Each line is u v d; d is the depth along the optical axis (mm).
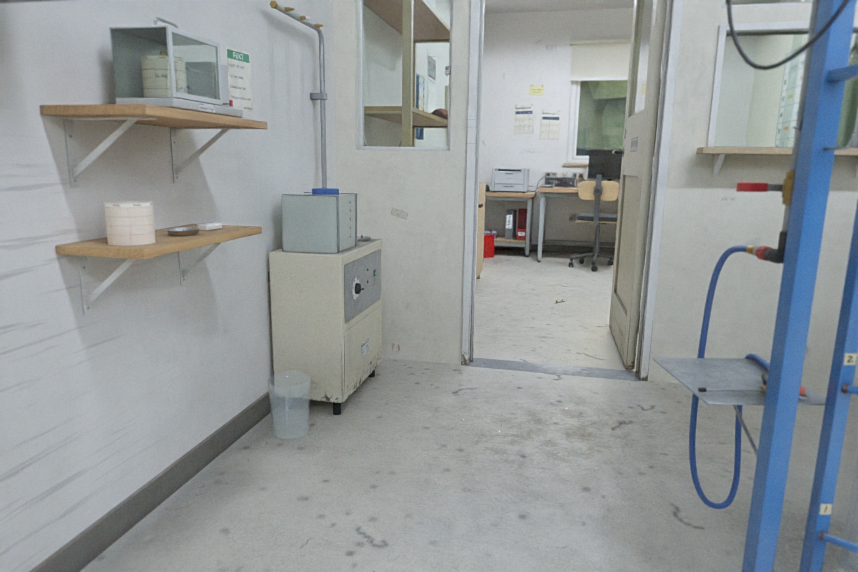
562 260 6063
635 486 1802
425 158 2720
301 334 2213
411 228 2797
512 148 6509
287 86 2292
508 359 2957
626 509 1680
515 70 6348
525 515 1644
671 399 2481
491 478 1834
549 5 5938
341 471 1861
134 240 1303
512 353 3052
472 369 2804
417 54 4167
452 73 2622
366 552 1477
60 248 1281
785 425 1123
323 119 2507
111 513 1483
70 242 1325
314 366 2227
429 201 2754
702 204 2503
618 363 2923
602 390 2568
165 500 1688
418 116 3179
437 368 2810
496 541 1528
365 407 2350
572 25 6143
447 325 2851
